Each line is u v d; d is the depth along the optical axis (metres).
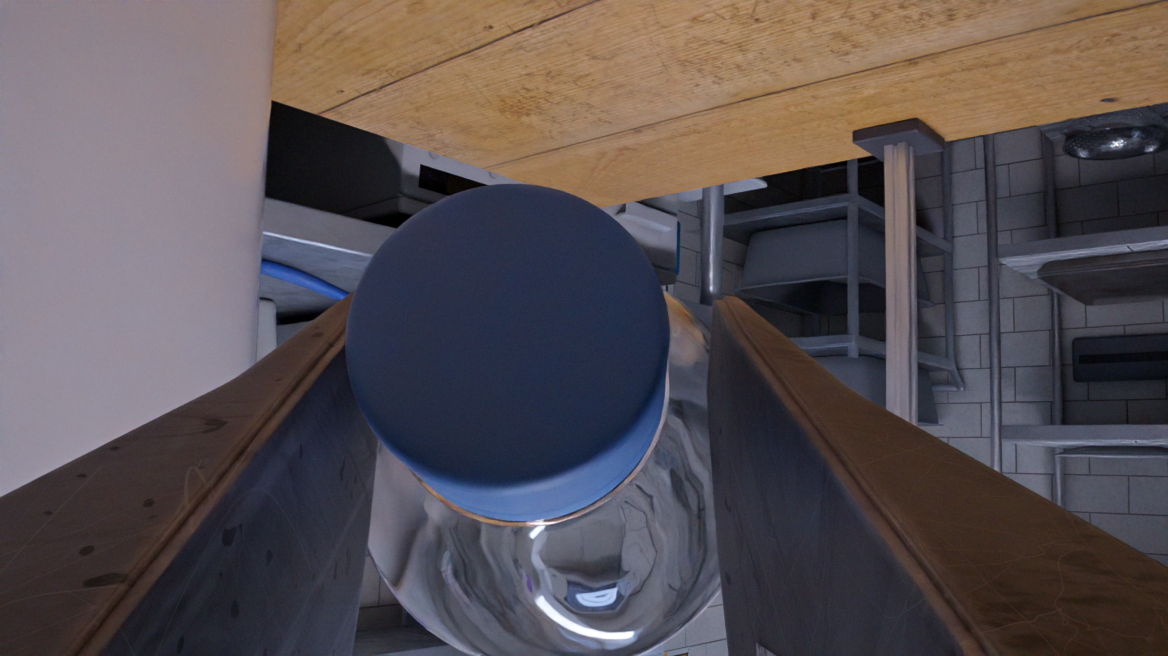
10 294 0.153
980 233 2.678
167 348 0.190
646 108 0.754
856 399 0.075
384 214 1.197
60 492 0.055
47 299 0.160
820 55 0.639
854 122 0.763
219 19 0.211
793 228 2.411
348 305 0.093
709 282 1.561
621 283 0.080
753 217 2.361
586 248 0.081
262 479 0.064
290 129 1.405
